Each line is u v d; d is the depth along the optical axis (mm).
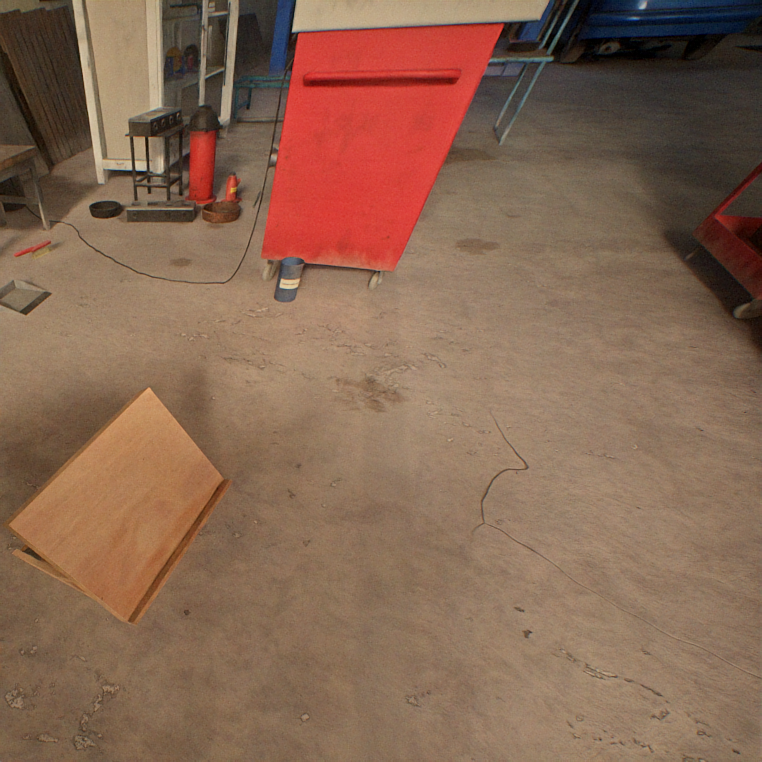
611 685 797
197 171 2628
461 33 1177
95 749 770
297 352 1578
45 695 835
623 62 5843
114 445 919
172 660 867
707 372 1386
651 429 1229
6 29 3021
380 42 1243
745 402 1284
